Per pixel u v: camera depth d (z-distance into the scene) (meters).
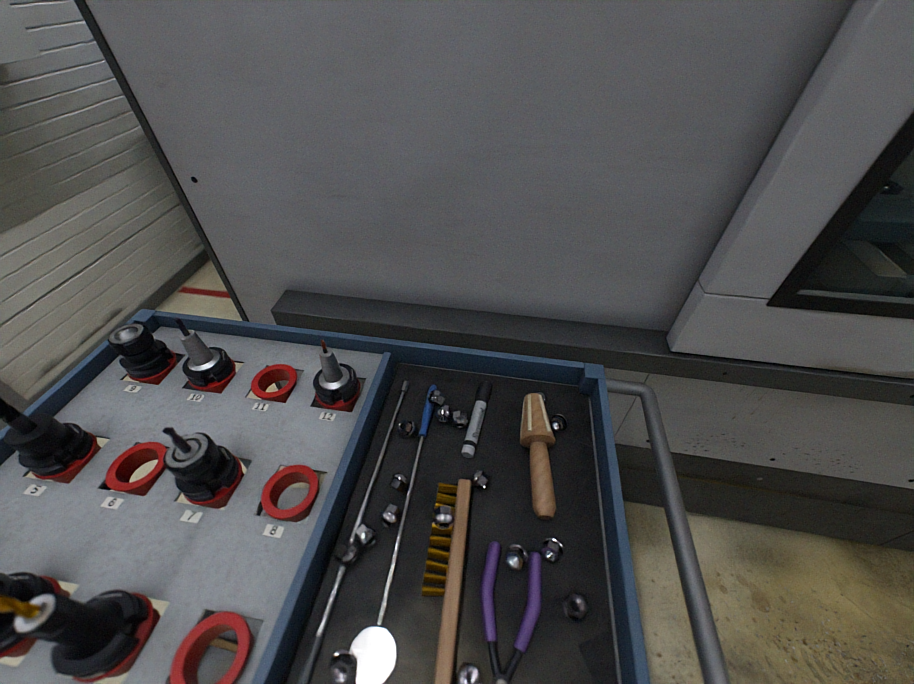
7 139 1.419
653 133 0.522
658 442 0.537
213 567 0.439
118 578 0.433
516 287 0.732
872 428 0.830
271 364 0.650
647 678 0.352
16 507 0.489
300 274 0.801
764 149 0.515
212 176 0.679
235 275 0.834
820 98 0.423
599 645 0.400
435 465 0.536
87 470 0.521
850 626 1.106
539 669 0.387
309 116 0.582
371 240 0.714
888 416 0.800
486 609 0.410
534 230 0.646
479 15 0.469
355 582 0.439
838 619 1.117
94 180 1.706
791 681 1.025
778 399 0.818
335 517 0.471
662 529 1.278
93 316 1.764
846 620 1.116
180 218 2.154
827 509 1.119
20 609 0.309
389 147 0.592
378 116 0.565
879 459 0.893
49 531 0.469
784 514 1.177
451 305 0.790
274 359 0.658
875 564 1.214
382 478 0.523
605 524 0.479
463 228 0.665
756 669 1.040
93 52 1.656
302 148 0.617
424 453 0.549
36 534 0.467
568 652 0.396
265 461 0.528
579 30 0.463
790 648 1.071
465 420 0.563
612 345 0.715
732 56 0.458
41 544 0.459
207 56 0.551
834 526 1.174
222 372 0.613
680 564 0.438
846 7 0.419
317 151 0.616
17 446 0.474
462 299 0.774
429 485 0.516
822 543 1.253
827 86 0.416
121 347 0.583
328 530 0.454
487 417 0.590
